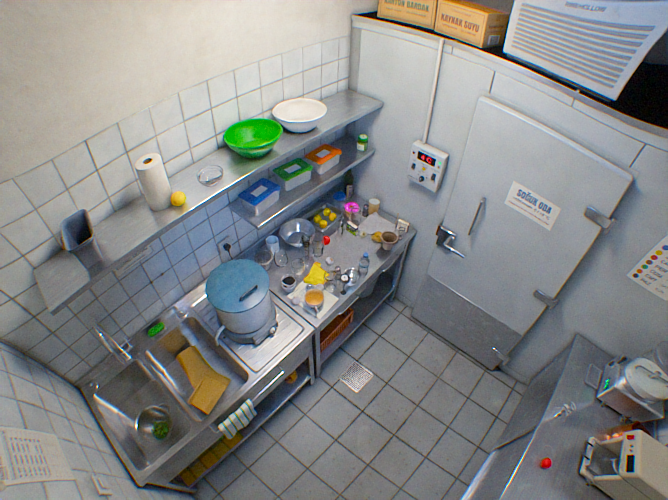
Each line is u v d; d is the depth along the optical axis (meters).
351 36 1.946
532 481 1.394
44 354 1.357
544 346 2.266
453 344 2.886
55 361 1.425
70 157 1.091
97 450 1.268
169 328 1.946
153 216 1.372
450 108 1.825
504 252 2.026
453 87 1.733
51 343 1.367
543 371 2.327
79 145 1.099
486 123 1.651
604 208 1.410
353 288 2.202
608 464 1.381
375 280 2.781
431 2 1.579
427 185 2.173
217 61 1.405
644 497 1.186
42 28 0.834
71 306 1.391
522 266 1.981
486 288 2.288
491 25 1.456
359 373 2.726
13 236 1.037
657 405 1.454
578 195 1.488
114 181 1.317
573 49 1.219
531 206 1.729
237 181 1.535
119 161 1.290
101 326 1.534
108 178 1.285
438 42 1.619
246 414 1.720
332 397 2.589
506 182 1.764
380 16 1.806
